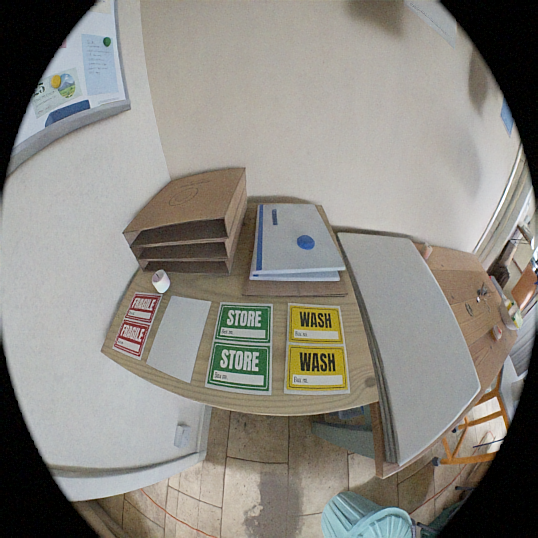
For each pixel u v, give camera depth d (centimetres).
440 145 28.5
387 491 35.0
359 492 41.2
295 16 17.8
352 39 19.1
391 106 28.3
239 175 37.2
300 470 57.4
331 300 27.6
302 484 51.8
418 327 29.2
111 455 14.0
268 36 22.3
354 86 28.1
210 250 30.9
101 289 23.3
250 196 55.1
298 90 31.9
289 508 42.7
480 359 17.0
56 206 10.1
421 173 38.5
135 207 34.1
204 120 37.6
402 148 35.6
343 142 39.8
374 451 18.9
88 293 19.4
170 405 45.2
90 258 20.1
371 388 17.3
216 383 19.2
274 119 38.0
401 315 32.4
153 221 25.9
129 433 22.7
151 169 38.5
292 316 25.9
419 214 49.8
